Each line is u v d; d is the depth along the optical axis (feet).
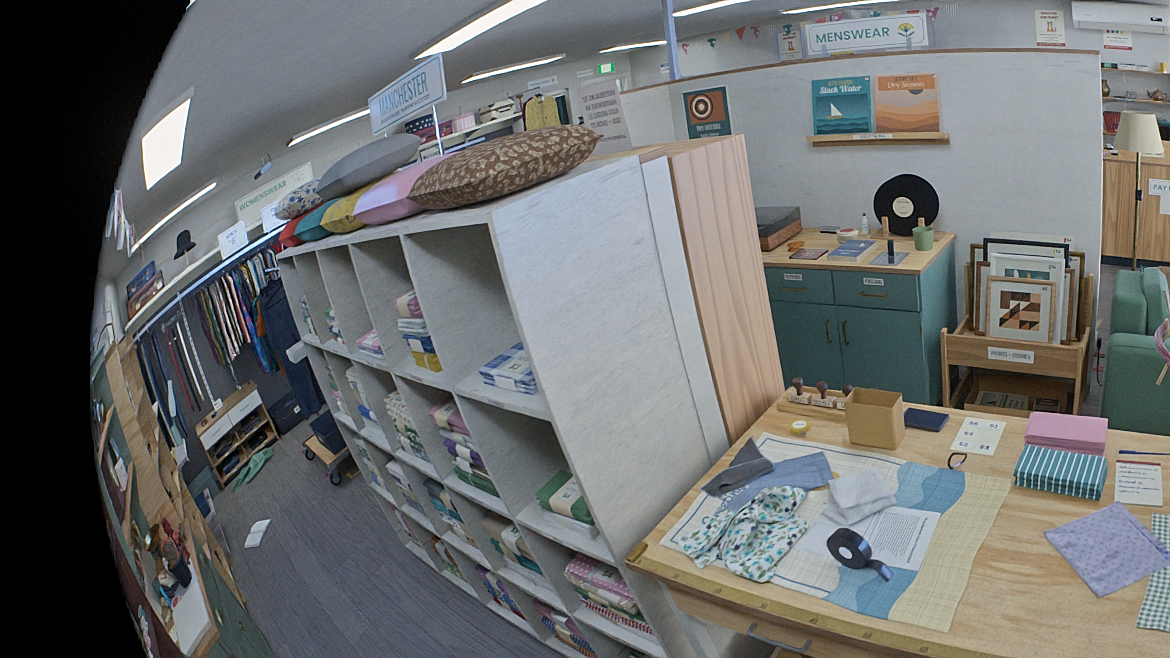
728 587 3.675
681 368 4.515
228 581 5.604
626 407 4.003
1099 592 3.369
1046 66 8.138
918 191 9.414
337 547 7.733
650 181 3.889
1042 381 10.281
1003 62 8.339
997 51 8.266
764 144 10.457
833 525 4.139
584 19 10.751
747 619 3.813
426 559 7.414
